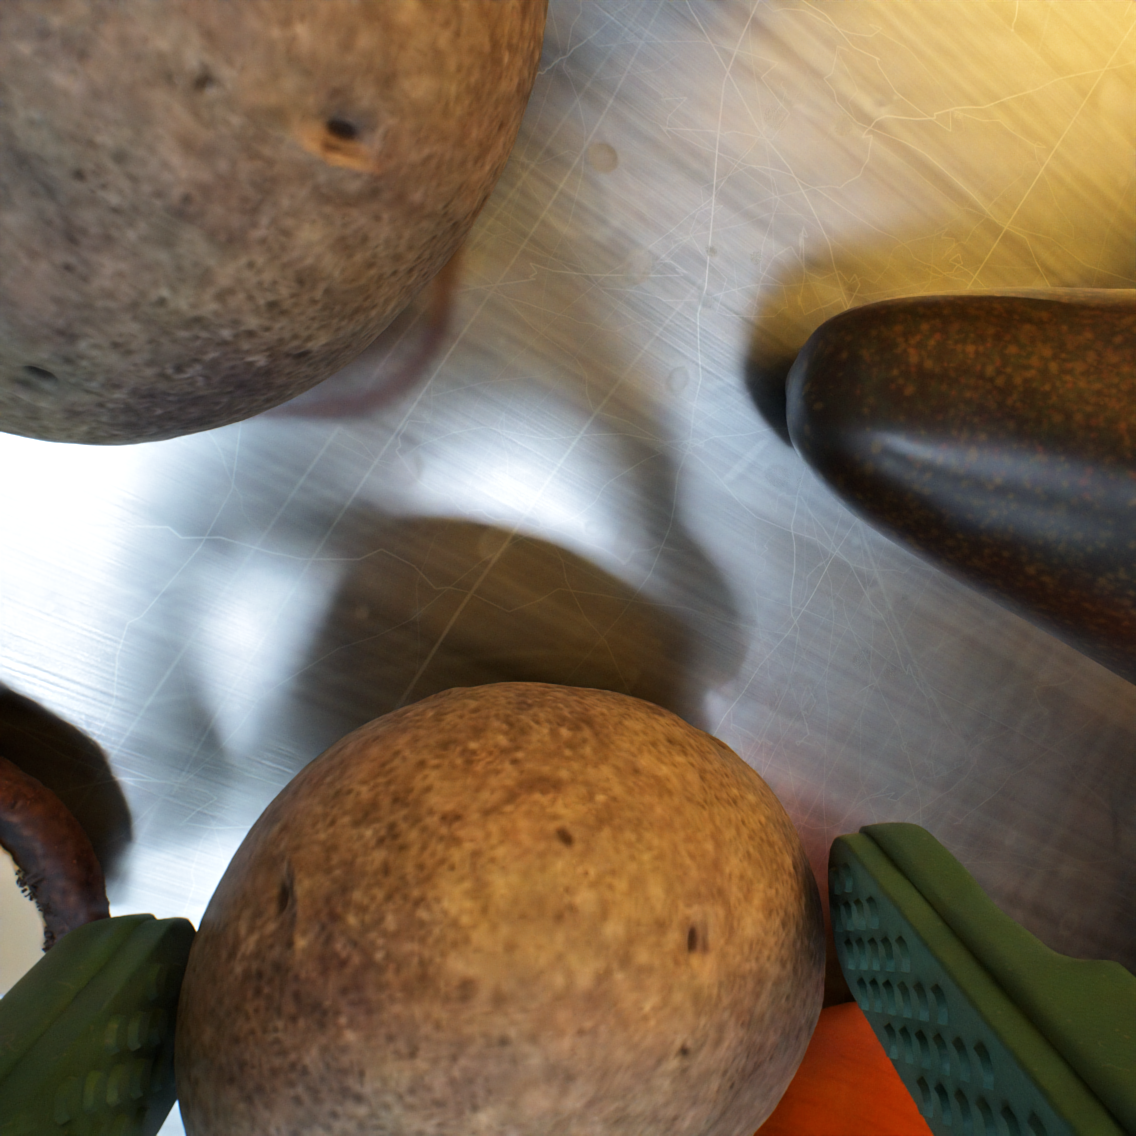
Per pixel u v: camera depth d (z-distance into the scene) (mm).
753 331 139
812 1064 128
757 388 141
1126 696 177
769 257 138
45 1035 76
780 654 149
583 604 136
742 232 136
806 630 150
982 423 115
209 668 120
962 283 150
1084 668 172
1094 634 120
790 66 135
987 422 115
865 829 110
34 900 106
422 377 124
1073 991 75
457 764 88
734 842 99
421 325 123
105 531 114
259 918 81
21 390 74
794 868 108
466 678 132
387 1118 75
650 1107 85
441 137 73
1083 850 179
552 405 130
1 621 112
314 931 78
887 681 157
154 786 120
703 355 137
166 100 61
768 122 135
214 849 124
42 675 114
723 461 141
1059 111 151
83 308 68
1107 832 180
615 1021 82
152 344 72
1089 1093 64
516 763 89
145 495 115
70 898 106
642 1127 85
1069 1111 63
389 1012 76
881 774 160
